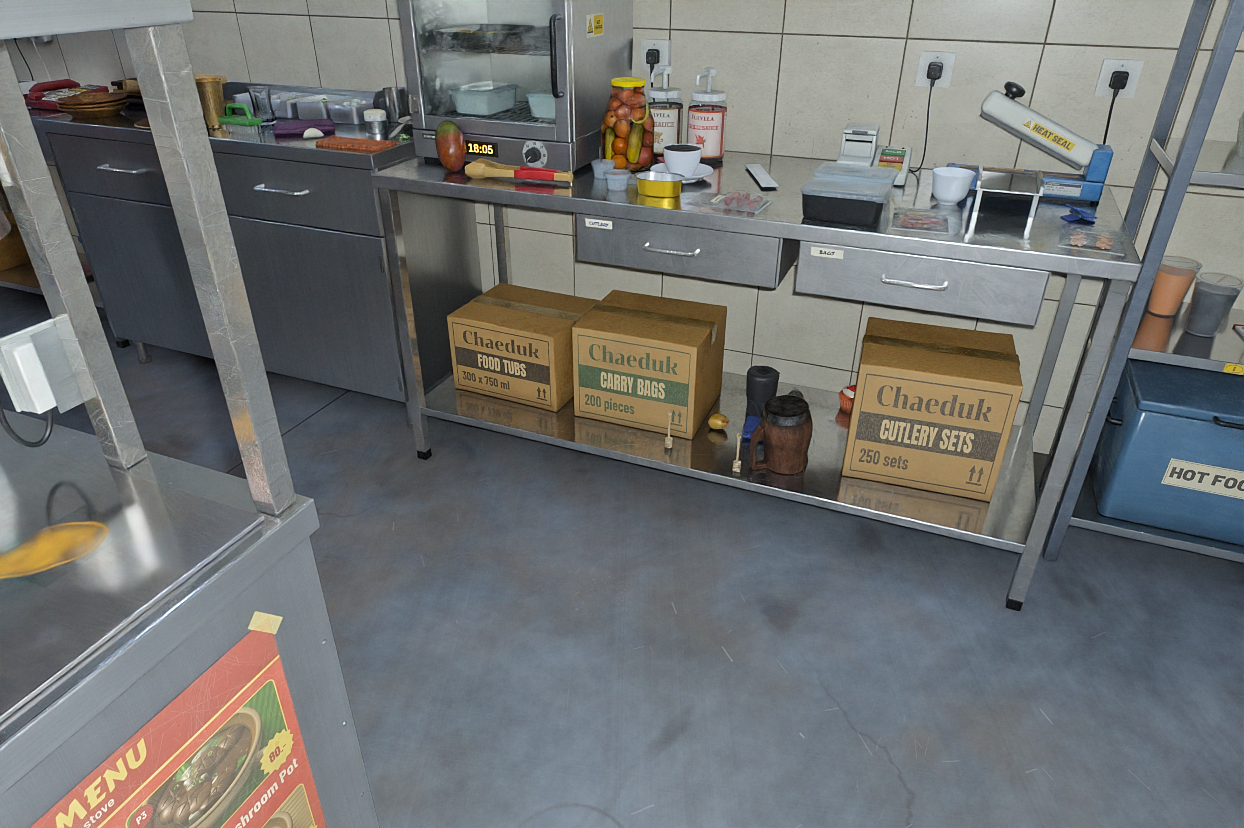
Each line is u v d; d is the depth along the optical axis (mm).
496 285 2554
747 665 1756
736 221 1713
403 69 2532
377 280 2326
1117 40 1805
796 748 1575
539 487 2332
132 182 2532
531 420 2298
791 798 1482
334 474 2388
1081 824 1439
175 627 715
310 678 921
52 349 826
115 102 2562
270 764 883
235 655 801
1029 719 1635
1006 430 1862
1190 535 1925
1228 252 1909
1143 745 1582
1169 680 1722
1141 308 1711
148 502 836
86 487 859
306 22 2589
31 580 733
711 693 1690
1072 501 1964
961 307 1626
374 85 2599
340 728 995
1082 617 1883
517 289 2523
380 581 1987
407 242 2353
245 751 842
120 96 2647
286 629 866
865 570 2024
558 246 2610
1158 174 1892
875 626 1858
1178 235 1932
